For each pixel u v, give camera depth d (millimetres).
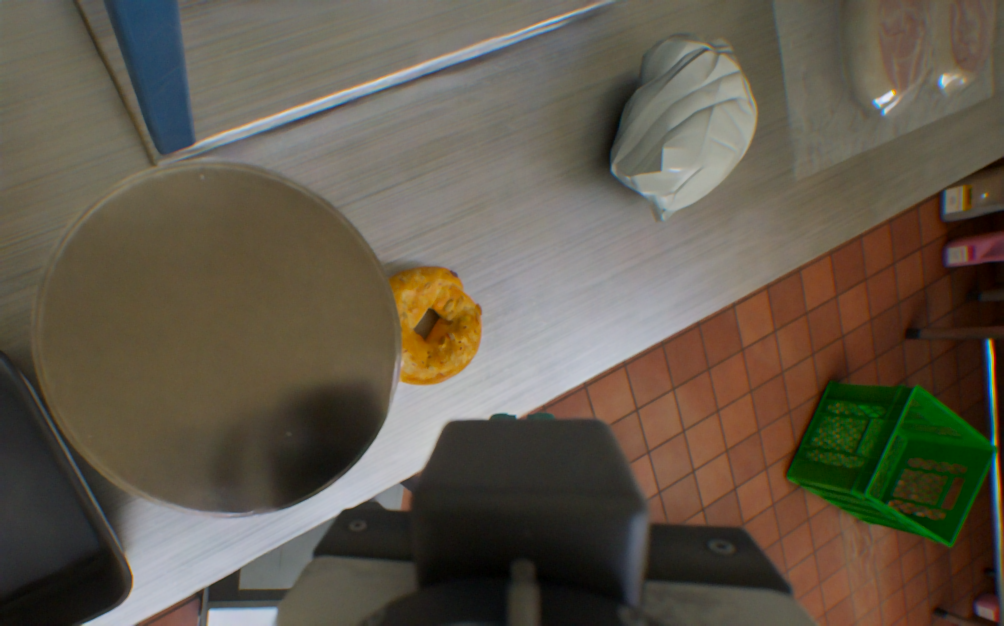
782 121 466
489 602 60
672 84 366
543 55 385
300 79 313
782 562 1946
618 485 65
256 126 311
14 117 293
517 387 426
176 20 184
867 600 2157
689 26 420
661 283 454
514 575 66
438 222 382
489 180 388
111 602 314
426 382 374
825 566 2031
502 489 68
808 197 491
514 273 408
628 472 70
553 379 436
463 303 373
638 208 434
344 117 349
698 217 455
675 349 1615
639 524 62
